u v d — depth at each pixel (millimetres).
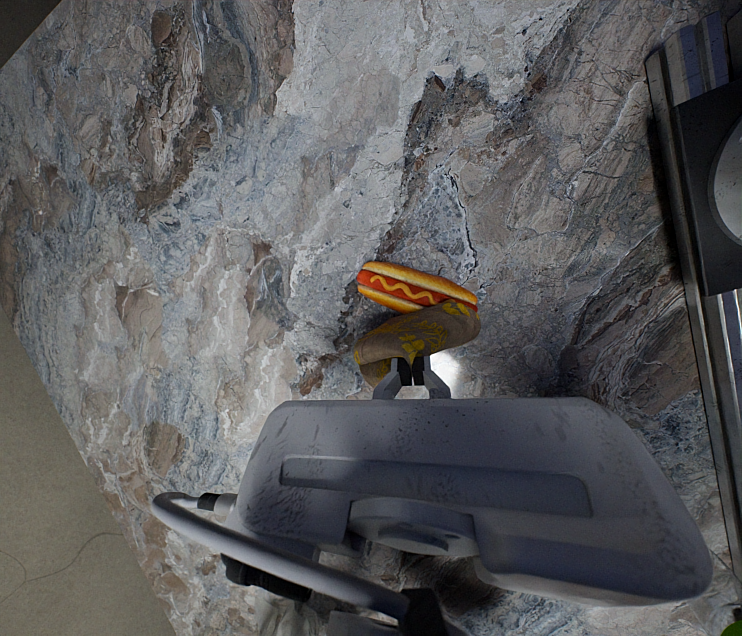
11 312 493
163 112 340
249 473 129
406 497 104
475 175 275
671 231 249
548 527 81
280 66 296
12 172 420
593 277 271
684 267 248
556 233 270
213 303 385
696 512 295
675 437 284
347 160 301
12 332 541
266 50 296
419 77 268
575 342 287
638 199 249
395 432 126
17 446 509
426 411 131
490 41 249
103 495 550
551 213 267
